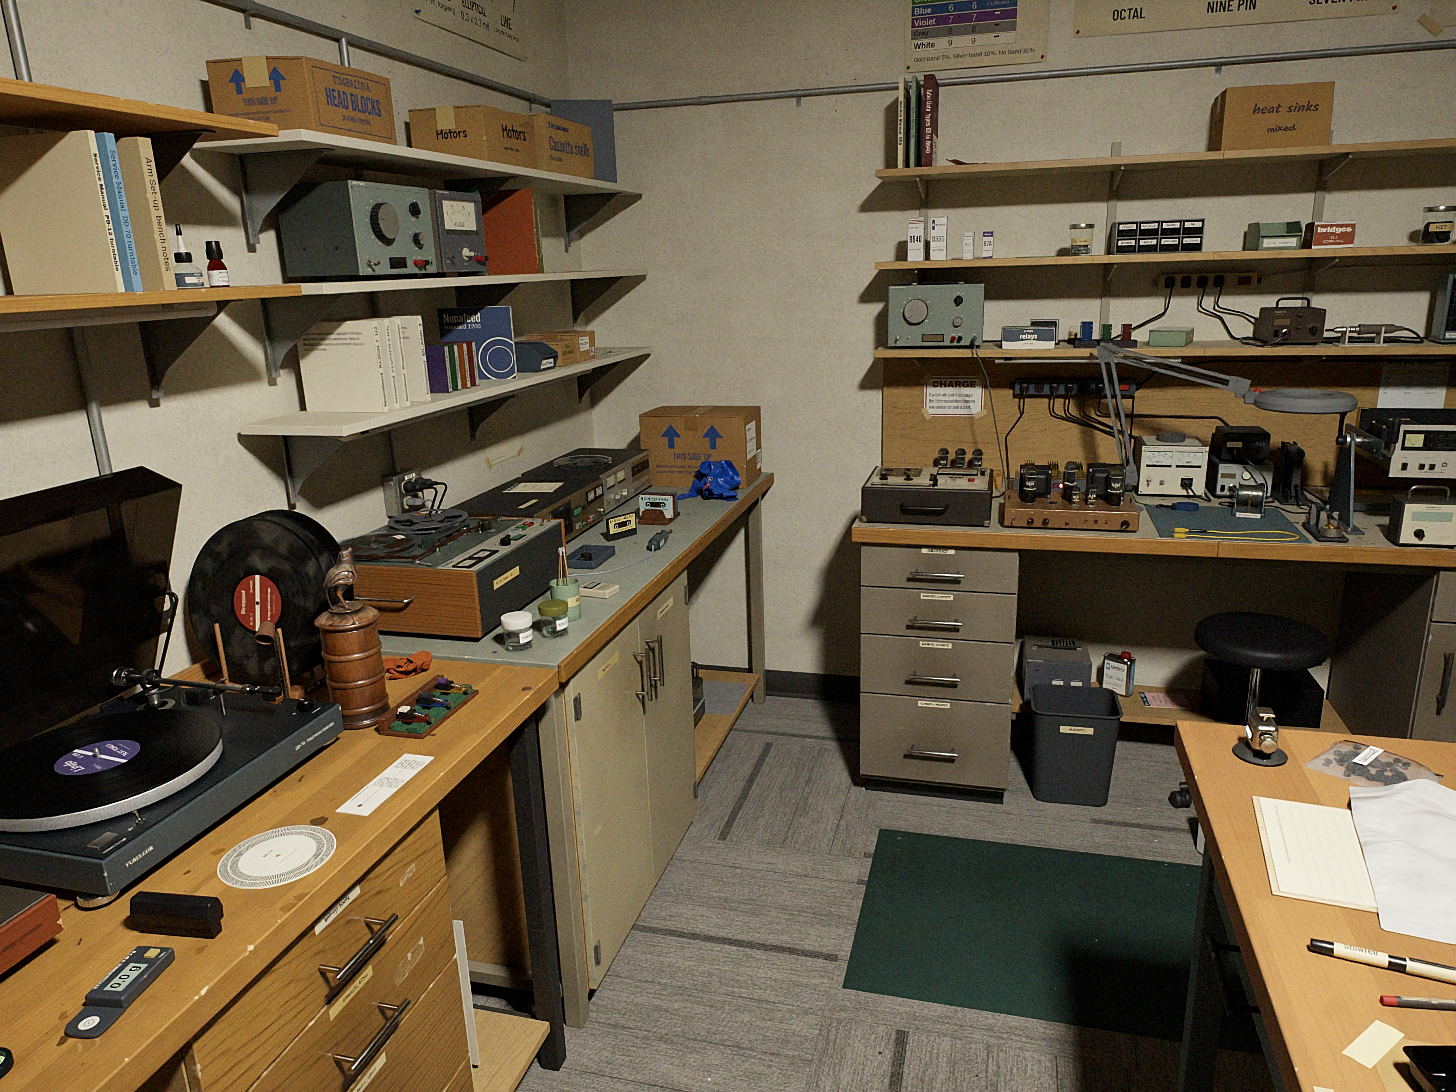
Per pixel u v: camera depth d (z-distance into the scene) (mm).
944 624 2739
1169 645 3321
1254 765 1425
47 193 1403
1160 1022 2104
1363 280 2891
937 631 2791
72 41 1588
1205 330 3034
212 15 1858
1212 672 3121
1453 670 2470
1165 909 2463
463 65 2698
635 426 3605
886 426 3340
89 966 1084
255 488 2018
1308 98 2609
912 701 2869
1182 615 3283
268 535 1745
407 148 2030
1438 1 2668
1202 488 2925
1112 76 2915
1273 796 1343
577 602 2090
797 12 3089
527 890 1920
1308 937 1069
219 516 1928
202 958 1091
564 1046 2049
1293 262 2924
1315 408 2440
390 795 1417
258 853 1283
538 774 1877
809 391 3404
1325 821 1273
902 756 2924
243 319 1966
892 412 3322
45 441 1573
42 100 1277
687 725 2710
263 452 2035
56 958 1098
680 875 2667
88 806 1217
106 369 1673
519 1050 1926
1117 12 2865
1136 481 2815
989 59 2976
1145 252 2876
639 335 3507
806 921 2466
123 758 1336
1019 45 2949
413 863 1447
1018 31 2939
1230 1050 2029
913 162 2906
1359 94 2772
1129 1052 2032
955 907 2496
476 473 2857
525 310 3102
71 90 1307
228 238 1920
